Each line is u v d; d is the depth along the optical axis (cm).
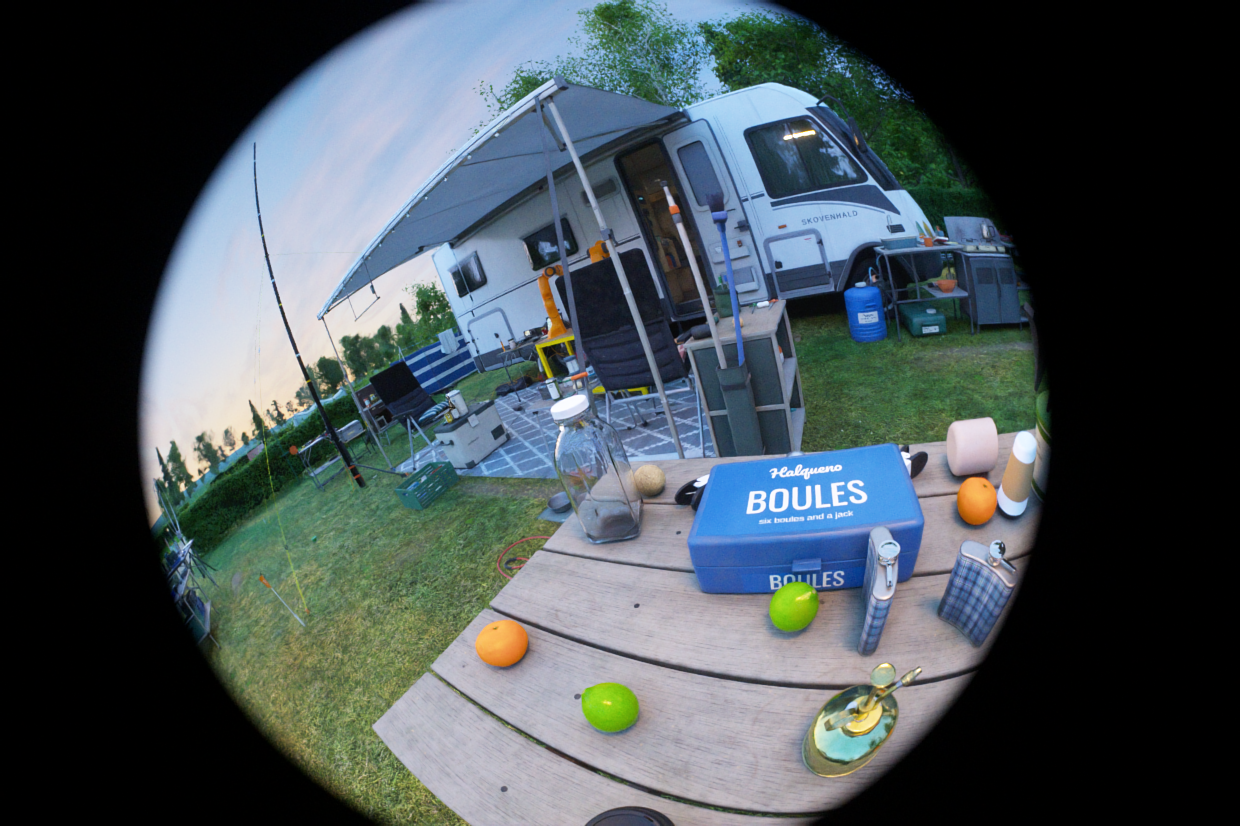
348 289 362.2
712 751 24.1
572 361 274.4
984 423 32.5
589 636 43.3
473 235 505.7
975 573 18.4
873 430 168.4
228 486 503.6
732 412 152.5
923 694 17.2
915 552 28.0
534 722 33.0
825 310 403.2
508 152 222.1
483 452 348.1
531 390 545.4
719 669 32.7
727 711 27.7
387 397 375.4
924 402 164.4
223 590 260.0
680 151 313.1
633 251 179.3
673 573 48.7
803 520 35.7
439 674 43.0
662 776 23.2
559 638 44.5
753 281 334.6
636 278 186.0
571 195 404.7
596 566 55.7
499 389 595.4
